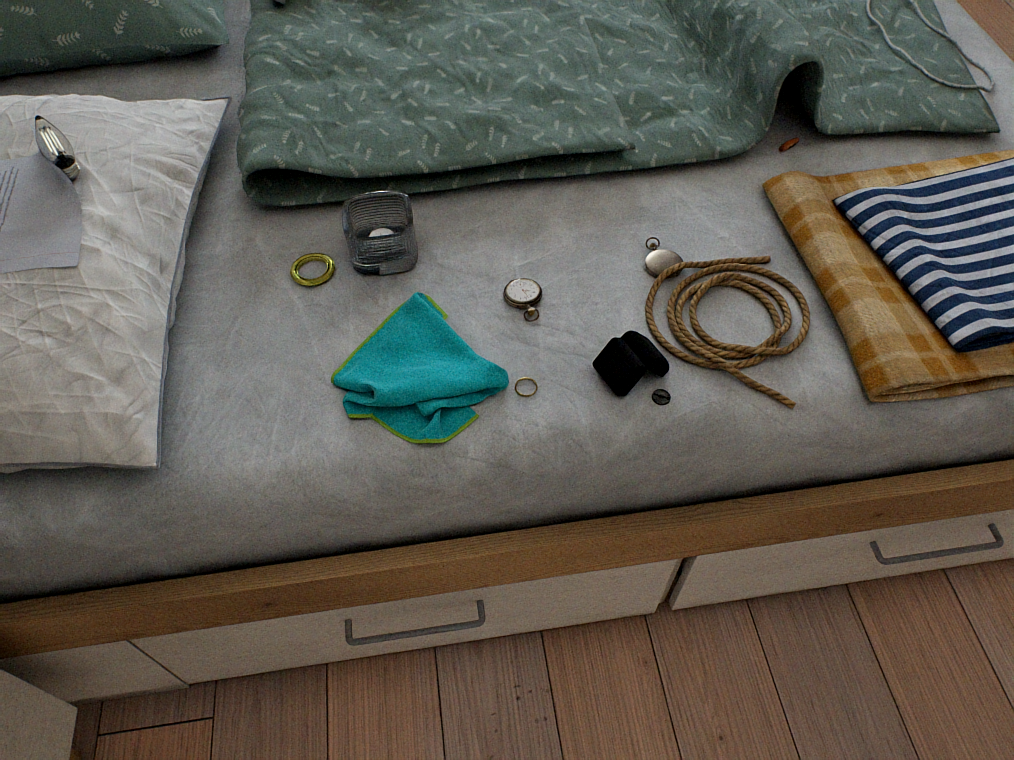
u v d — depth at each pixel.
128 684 1.187
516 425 0.917
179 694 1.238
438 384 0.920
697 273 1.045
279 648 1.156
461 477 0.907
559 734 1.197
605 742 1.189
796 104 1.278
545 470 0.916
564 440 0.911
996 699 1.218
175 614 0.990
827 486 1.035
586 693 1.231
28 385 0.826
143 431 0.849
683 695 1.228
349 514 0.928
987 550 1.279
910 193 1.098
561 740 1.191
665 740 1.189
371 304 1.034
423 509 0.948
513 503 0.970
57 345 0.853
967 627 1.285
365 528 0.964
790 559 1.172
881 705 1.215
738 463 0.970
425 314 1.002
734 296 1.032
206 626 1.038
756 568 1.182
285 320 1.019
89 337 0.868
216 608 0.994
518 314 1.019
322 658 1.223
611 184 1.168
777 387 0.944
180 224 1.038
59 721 1.051
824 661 1.255
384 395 0.907
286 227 1.122
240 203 1.152
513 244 1.098
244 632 1.082
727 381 0.951
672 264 1.051
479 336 0.998
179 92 1.318
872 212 1.052
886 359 0.920
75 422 0.832
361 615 1.096
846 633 1.281
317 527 0.944
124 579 0.980
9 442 0.826
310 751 1.187
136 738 1.200
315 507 0.904
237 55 1.382
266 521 0.912
